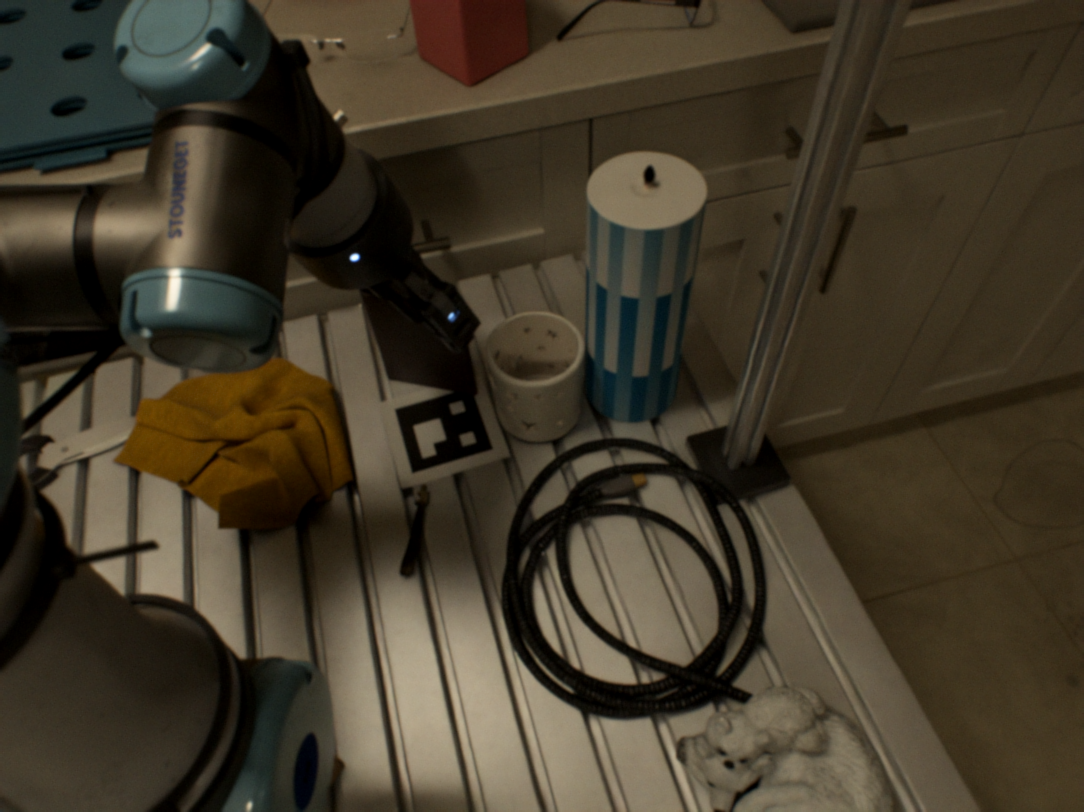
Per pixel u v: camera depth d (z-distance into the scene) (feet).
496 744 1.608
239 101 1.096
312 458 1.991
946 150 3.081
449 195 2.656
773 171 2.914
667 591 1.791
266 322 1.062
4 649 0.604
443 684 1.690
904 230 3.418
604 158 2.668
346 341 2.289
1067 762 3.887
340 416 2.176
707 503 1.892
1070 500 4.735
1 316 1.062
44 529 0.686
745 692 1.601
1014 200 3.408
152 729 0.825
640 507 1.890
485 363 2.215
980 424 5.088
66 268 1.031
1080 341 4.580
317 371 2.226
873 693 1.634
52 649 0.669
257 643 1.799
